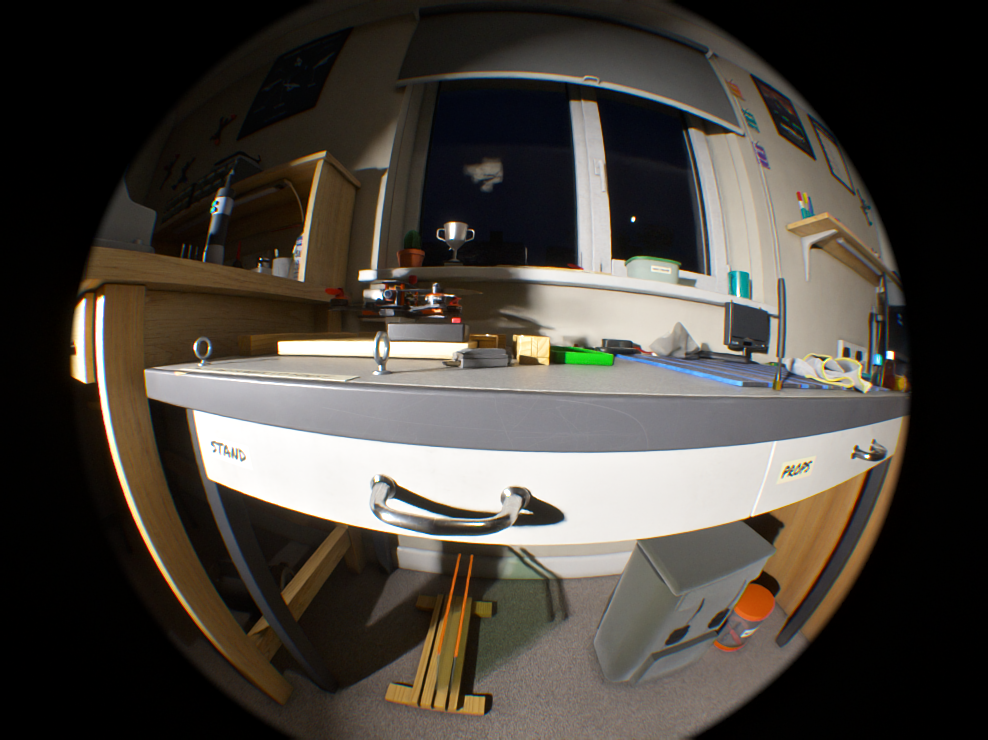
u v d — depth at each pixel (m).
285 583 0.556
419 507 0.204
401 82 0.618
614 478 0.194
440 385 0.176
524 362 0.319
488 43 0.585
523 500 0.194
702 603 0.348
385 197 0.718
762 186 0.595
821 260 0.633
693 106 0.579
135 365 0.180
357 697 0.339
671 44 0.519
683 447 0.159
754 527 0.709
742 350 0.716
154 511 0.182
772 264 0.666
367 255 0.735
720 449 0.188
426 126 0.826
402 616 0.642
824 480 0.187
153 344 0.231
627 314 0.725
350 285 0.749
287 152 0.689
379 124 0.672
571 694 0.389
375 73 0.633
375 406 0.164
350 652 0.473
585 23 0.537
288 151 0.689
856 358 0.638
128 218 0.127
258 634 0.305
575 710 0.339
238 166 0.554
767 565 0.574
